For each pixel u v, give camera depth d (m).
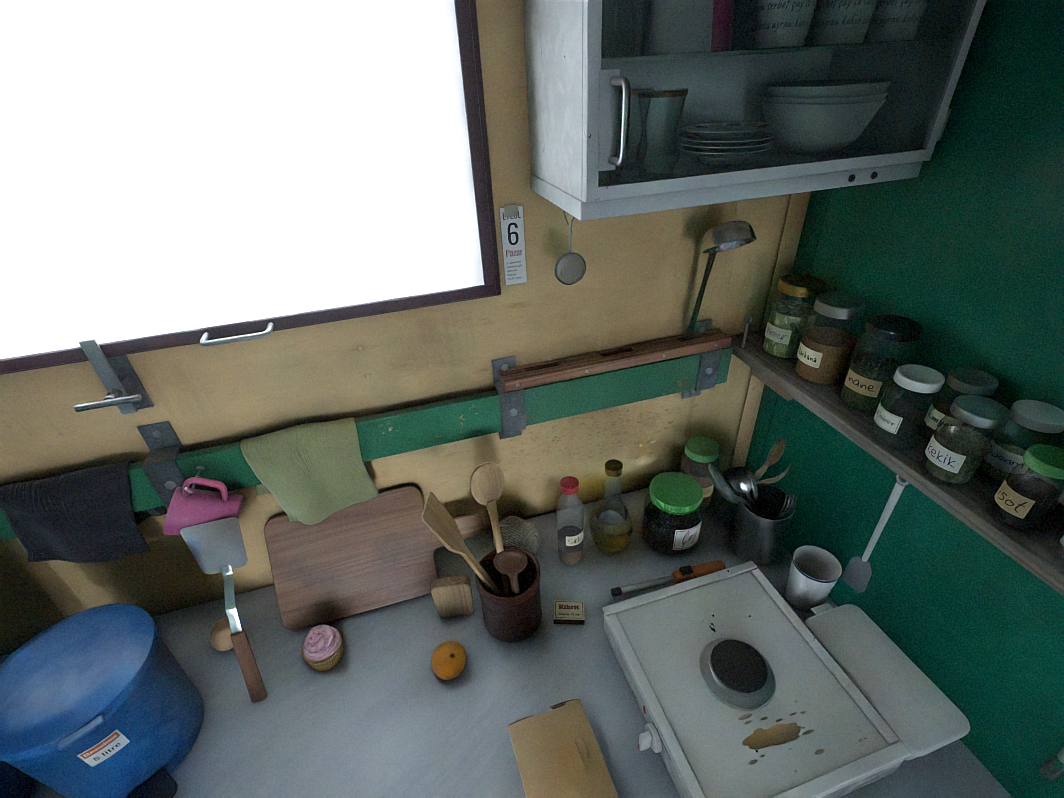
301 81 0.570
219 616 0.908
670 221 0.815
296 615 0.866
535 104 0.637
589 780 0.619
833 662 0.719
